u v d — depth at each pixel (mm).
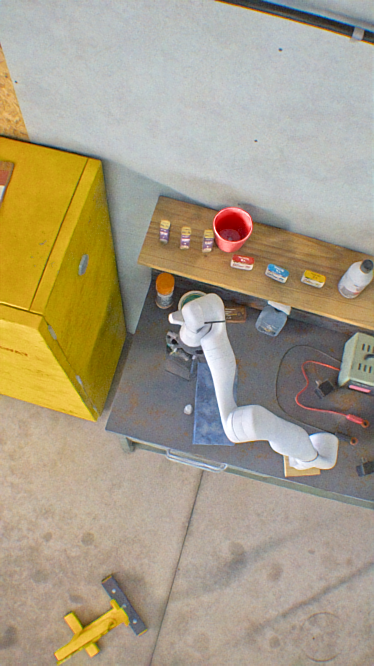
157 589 2815
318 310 1650
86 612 2758
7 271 1483
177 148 1474
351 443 2166
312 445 1727
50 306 1503
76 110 1422
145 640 2739
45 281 1482
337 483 2131
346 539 2942
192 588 2827
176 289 2301
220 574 2856
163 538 2888
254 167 1465
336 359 2227
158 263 1657
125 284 2495
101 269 2016
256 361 2241
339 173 1390
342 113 1190
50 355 1695
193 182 1608
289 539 2926
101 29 1133
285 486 2824
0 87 1399
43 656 2681
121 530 2885
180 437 2142
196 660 2727
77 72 1281
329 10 949
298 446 1665
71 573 2807
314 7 952
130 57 1195
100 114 1415
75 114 1439
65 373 1904
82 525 2878
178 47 1133
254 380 2220
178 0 1015
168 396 2181
